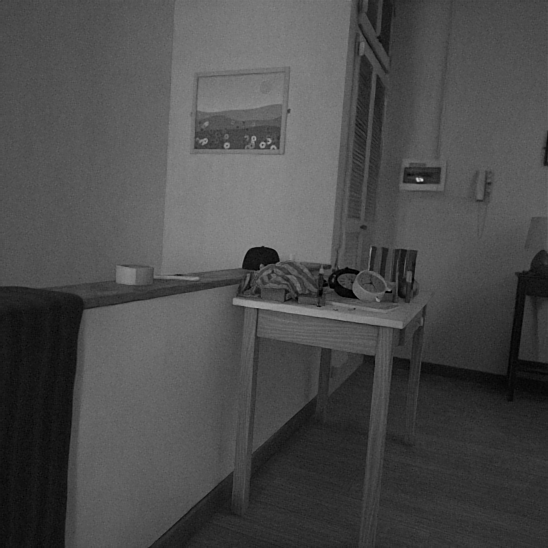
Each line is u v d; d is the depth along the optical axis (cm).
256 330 157.7
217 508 164.7
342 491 182.9
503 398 307.3
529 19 314.0
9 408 84.2
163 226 303.1
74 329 96.2
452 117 335.6
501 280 329.0
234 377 169.1
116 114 256.1
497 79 323.2
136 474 123.3
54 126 221.0
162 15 282.1
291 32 263.4
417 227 348.9
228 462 171.6
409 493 184.8
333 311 143.1
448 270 342.2
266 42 269.5
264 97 271.0
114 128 255.7
